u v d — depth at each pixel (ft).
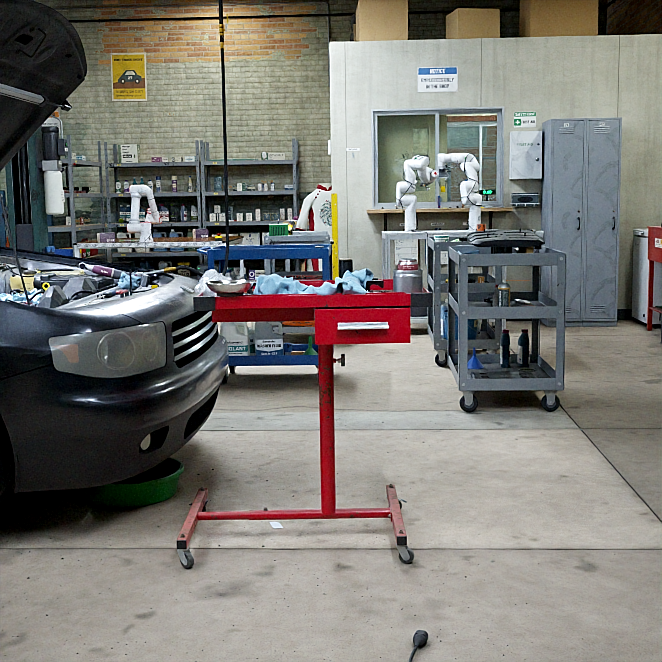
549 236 27.280
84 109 40.925
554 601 9.071
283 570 9.934
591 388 18.904
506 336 18.765
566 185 27.050
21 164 31.048
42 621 8.821
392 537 10.841
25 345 10.081
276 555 10.354
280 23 40.052
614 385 19.160
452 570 9.860
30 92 13.518
